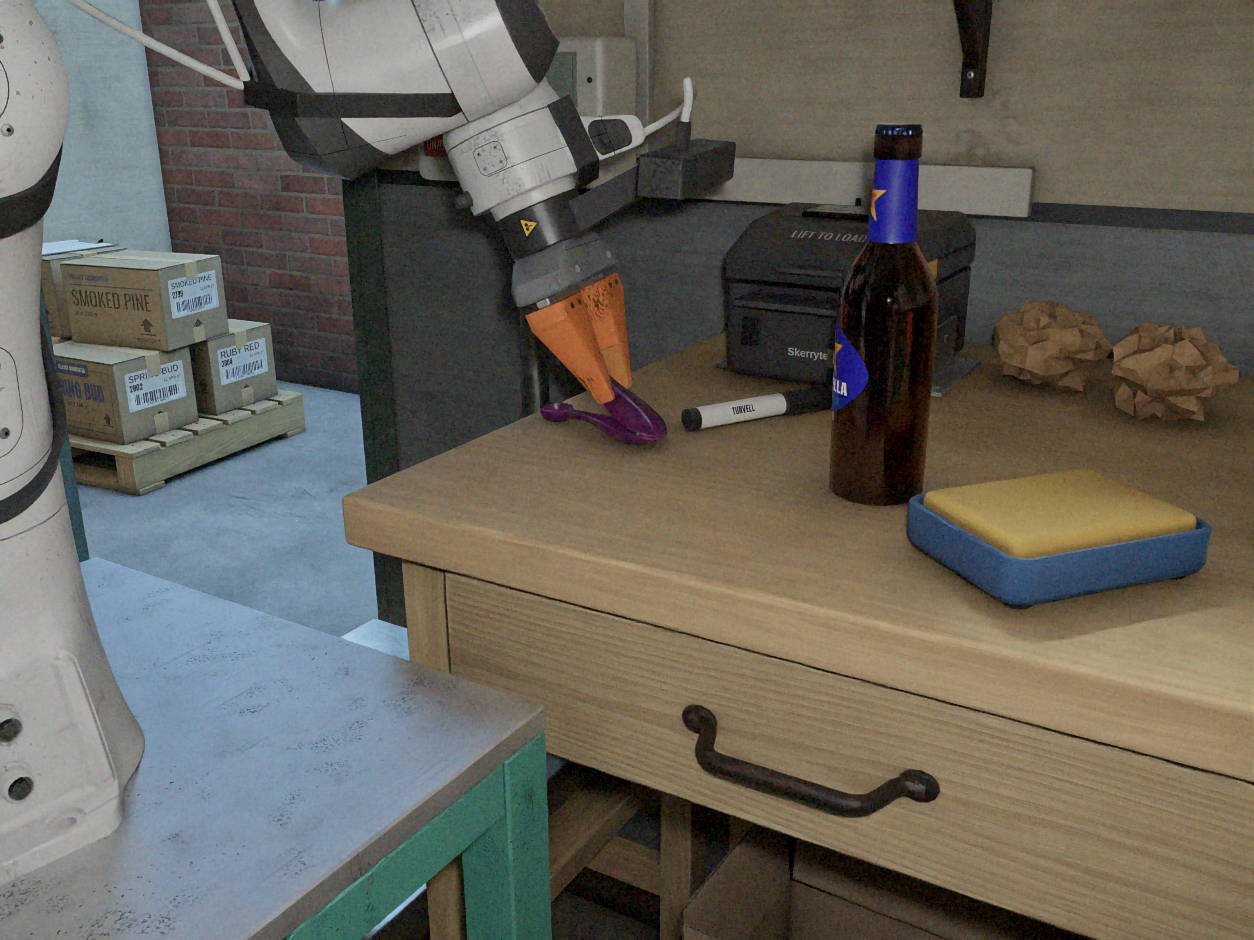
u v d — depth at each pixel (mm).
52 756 530
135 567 2769
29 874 505
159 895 492
